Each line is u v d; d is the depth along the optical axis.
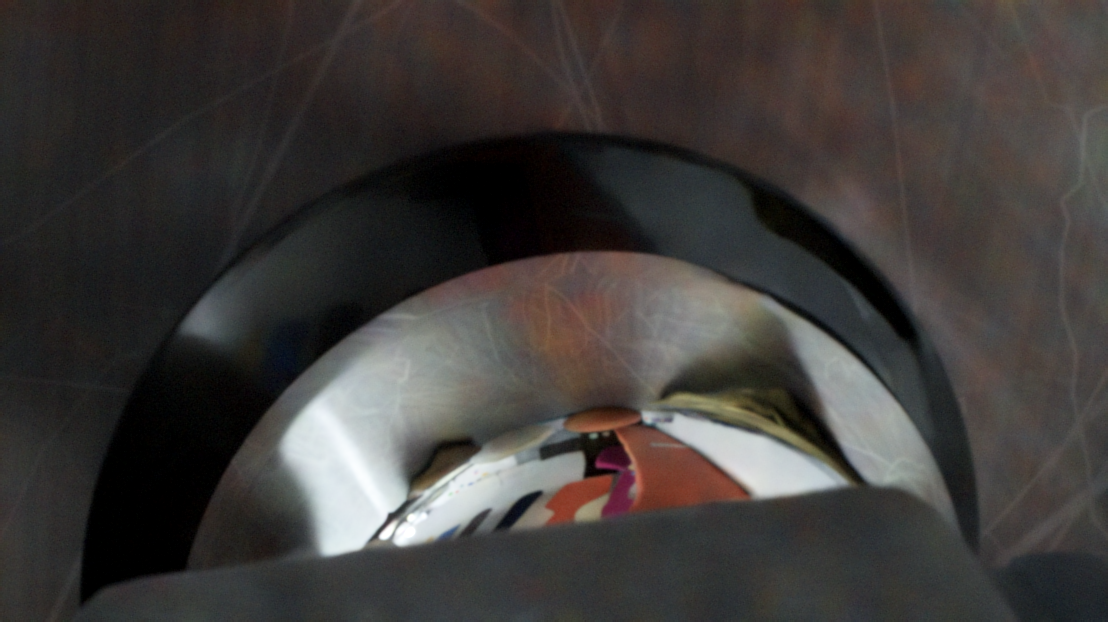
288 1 0.172
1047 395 0.195
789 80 0.181
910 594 0.060
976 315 0.191
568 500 0.150
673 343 0.158
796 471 0.154
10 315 0.178
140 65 0.172
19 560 0.186
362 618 0.066
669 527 0.070
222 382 0.174
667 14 0.177
